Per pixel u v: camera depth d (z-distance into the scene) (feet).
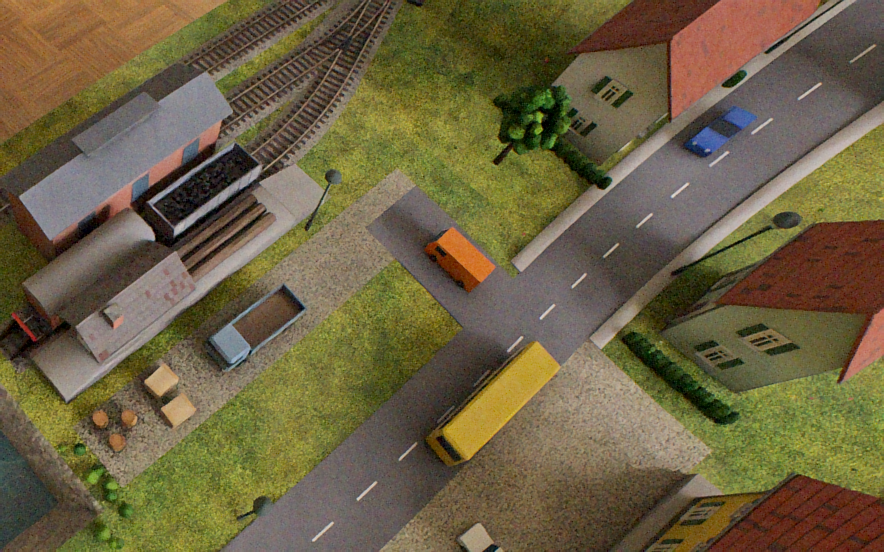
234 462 1.480
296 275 1.578
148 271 1.387
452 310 1.512
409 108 1.677
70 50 5.063
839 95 1.550
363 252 1.576
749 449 1.348
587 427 1.399
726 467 1.342
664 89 1.360
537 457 1.396
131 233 1.464
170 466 1.493
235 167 1.580
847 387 1.364
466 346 1.485
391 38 1.748
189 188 1.577
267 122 1.706
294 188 1.614
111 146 1.432
